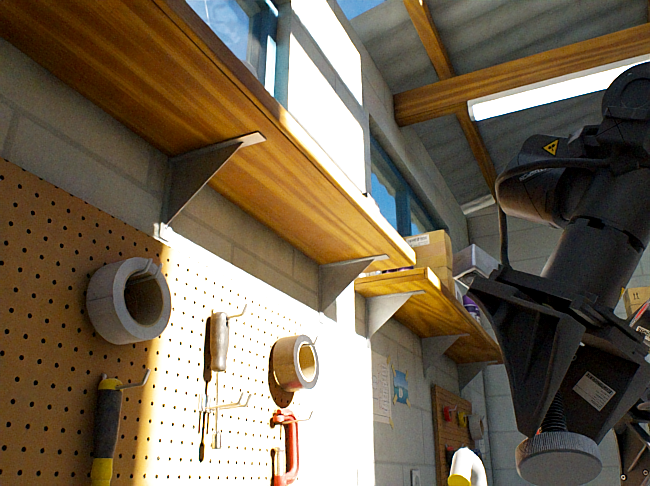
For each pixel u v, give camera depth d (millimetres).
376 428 1658
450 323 2036
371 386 1677
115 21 696
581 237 396
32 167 732
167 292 815
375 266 1498
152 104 854
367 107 2126
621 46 2098
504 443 3104
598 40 2150
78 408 707
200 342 954
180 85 813
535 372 363
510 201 467
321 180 1071
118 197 868
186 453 873
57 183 766
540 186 441
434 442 2171
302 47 1647
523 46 2537
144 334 753
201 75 793
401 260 1456
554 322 368
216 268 1071
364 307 1738
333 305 1531
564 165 415
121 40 727
